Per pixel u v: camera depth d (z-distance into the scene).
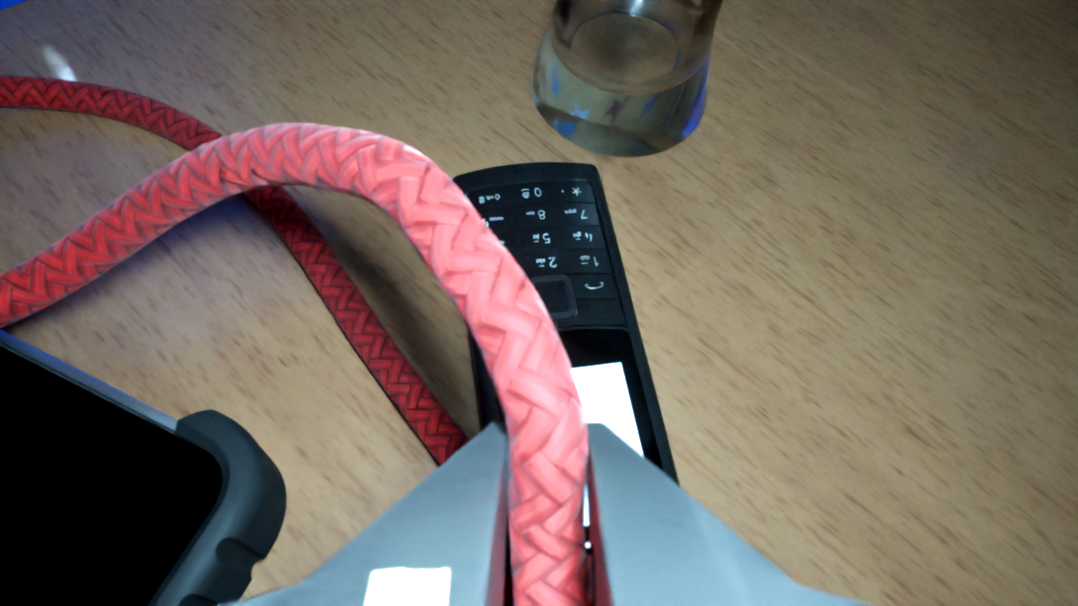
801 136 0.291
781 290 0.257
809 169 0.284
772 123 0.293
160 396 0.221
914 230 0.274
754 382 0.239
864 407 0.238
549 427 0.097
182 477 0.176
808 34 0.320
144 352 0.227
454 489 0.087
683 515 0.081
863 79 0.309
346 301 0.229
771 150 0.287
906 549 0.218
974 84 0.314
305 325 0.236
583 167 0.256
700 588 0.067
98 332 0.229
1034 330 0.258
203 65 0.283
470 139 0.277
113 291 0.236
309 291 0.242
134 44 0.286
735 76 0.304
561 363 0.100
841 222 0.273
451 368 0.233
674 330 0.246
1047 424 0.241
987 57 0.322
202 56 0.286
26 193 0.250
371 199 0.116
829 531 0.219
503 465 0.096
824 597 0.066
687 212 0.269
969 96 0.310
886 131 0.297
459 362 0.234
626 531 0.078
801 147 0.289
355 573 0.070
